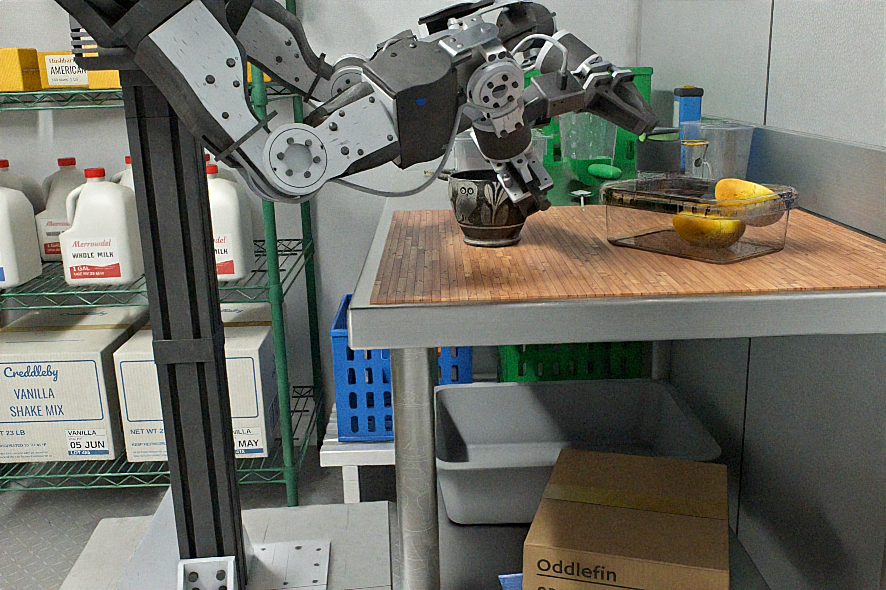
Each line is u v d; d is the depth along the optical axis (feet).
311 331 7.842
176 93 2.231
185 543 3.096
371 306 2.513
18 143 7.536
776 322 2.513
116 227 6.059
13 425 6.547
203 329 2.895
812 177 3.775
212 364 2.930
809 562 4.180
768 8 4.477
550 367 6.580
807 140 3.814
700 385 5.864
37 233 7.029
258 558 3.519
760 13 4.588
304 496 7.305
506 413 5.848
